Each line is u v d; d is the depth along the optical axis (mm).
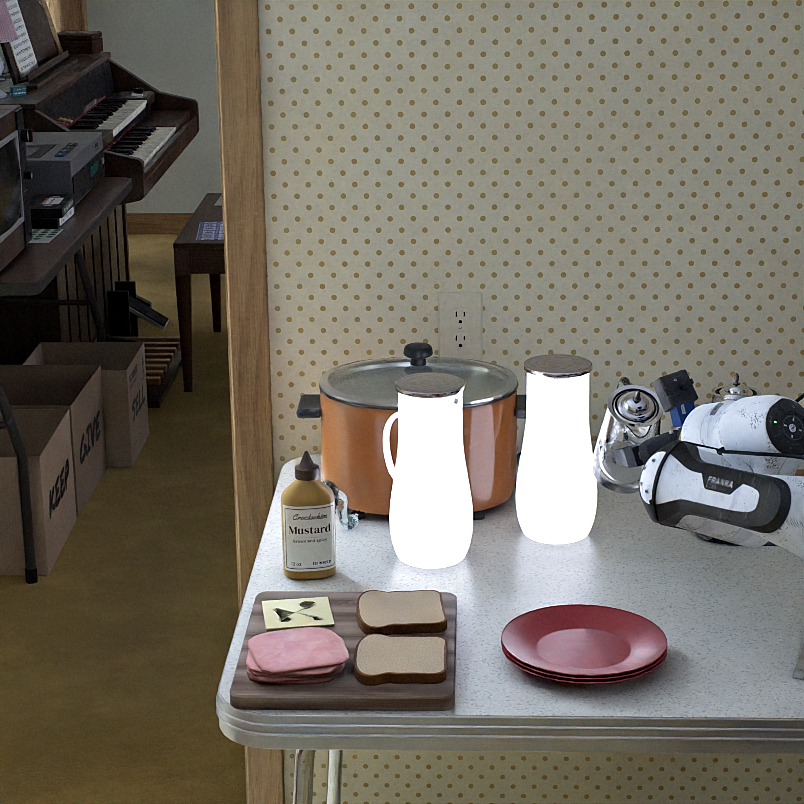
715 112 2829
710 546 2598
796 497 2003
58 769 3545
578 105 2834
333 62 2828
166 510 4837
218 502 4888
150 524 4744
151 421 5535
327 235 2911
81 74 5929
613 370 2961
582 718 2121
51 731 3691
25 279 4148
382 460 2659
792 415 2175
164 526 4730
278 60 2831
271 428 2998
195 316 6664
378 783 3204
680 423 2363
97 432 5011
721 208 2874
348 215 2900
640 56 2808
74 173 4867
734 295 2916
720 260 2899
